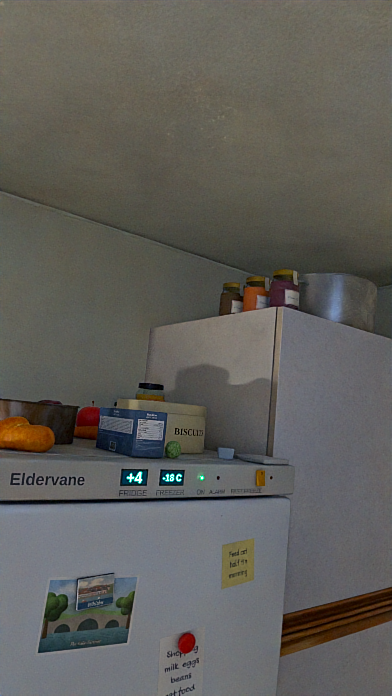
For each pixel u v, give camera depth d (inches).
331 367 46.82
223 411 47.36
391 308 70.42
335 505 45.92
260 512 35.53
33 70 31.58
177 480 31.36
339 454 46.73
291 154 39.09
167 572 30.50
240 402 45.64
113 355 57.84
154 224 56.48
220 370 48.75
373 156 38.12
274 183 44.16
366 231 52.71
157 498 31.94
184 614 31.04
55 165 44.40
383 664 49.19
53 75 31.95
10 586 24.80
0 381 49.90
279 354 42.76
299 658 41.85
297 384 43.79
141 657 28.99
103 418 36.50
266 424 42.51
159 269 62.52
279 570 36.32
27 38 28.69
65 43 28.91
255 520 35.19
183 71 30.59
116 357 58.06
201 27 26.84
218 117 35.12
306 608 42.75
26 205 52.68
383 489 50.77
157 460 32.20
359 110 32.71
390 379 52.77
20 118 37.27
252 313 46.32
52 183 48.13
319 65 28.90
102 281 57.60
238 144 38.39
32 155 42.89
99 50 29.31
